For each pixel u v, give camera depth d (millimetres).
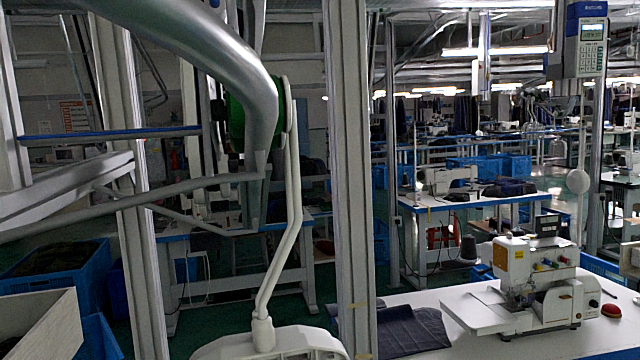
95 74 2718
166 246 3086
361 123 927
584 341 1296
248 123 293
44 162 7123
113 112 817
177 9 146
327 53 927
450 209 3119
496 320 1280
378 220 4470
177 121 7301
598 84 3582
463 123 10003
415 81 5963
